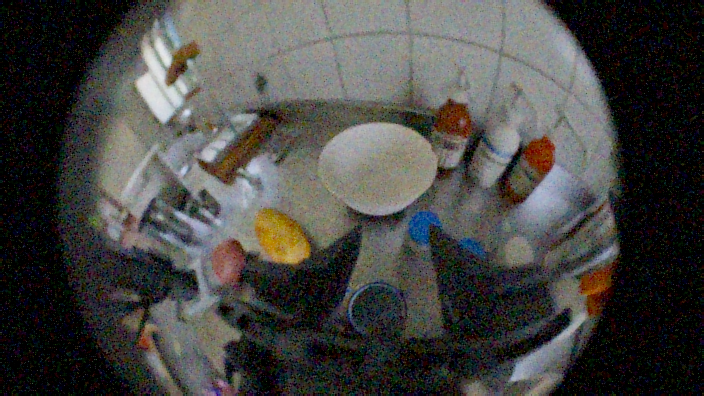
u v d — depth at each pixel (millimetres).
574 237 68
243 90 468
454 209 230
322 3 166
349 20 187
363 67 267
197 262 258
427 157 200
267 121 465
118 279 65
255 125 464
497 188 226
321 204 289
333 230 258
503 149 159
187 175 508
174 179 377
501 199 213
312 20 204
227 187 381
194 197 326
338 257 87
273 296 63
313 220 275
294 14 197
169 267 171
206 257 279
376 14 161
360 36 211
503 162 173
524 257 118
